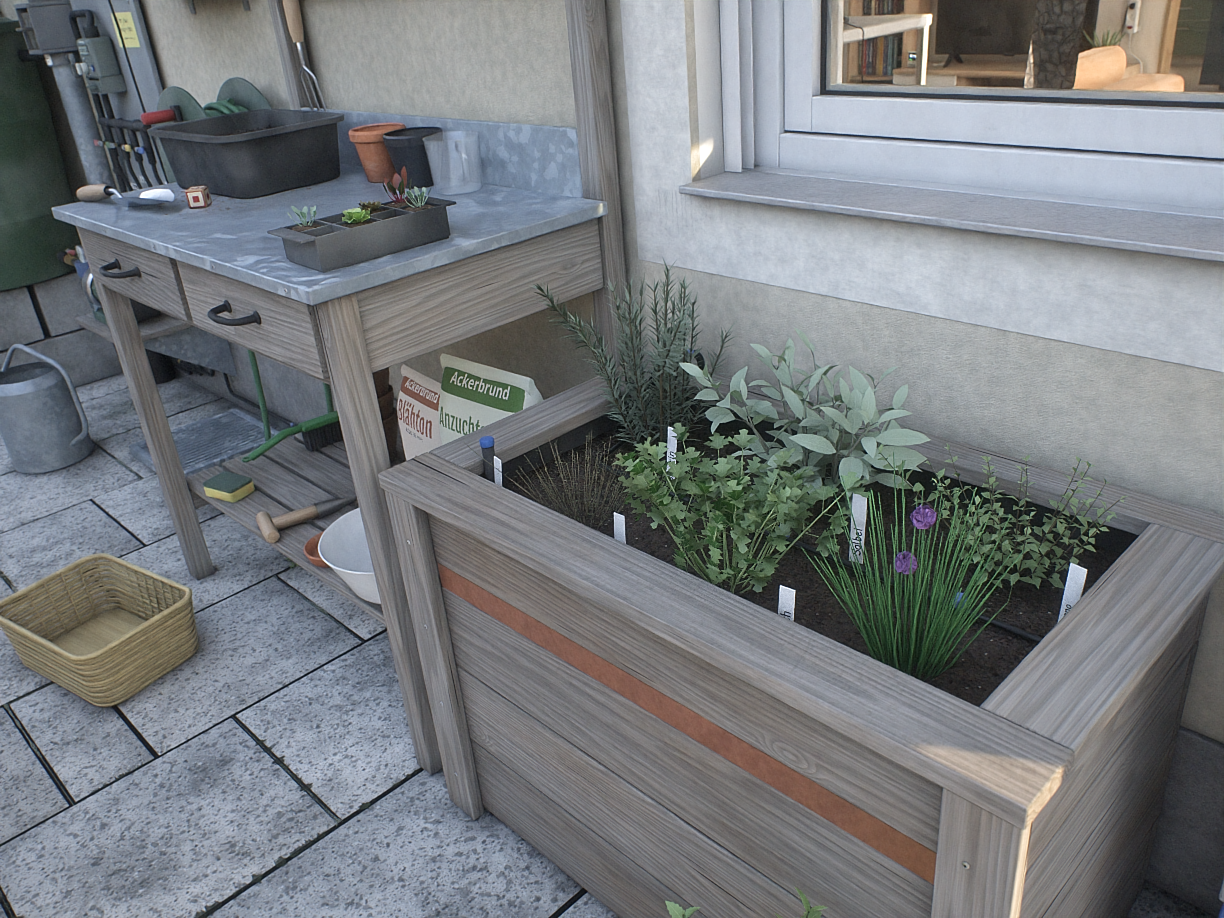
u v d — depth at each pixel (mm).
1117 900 1271
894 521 1295
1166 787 1334
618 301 1459
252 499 2168
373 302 1389
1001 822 796
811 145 1529
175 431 3069
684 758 1136
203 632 2151
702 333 1656
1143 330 1145
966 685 1007
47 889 1559
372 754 1772
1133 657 916
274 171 1884
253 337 1533
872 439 1128
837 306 1441
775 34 1502
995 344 1285
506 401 1723
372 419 1429
